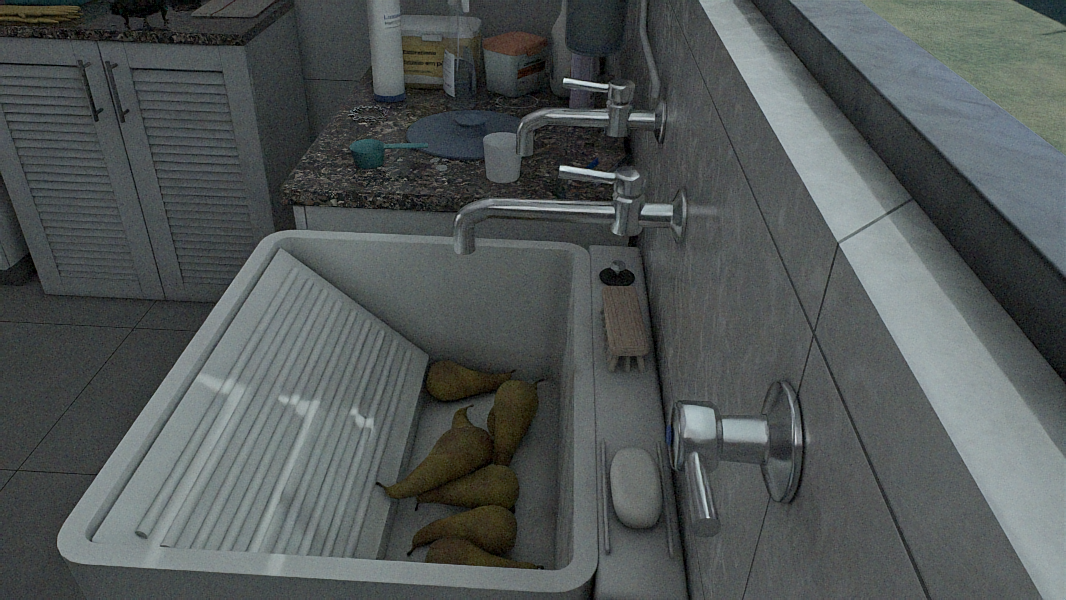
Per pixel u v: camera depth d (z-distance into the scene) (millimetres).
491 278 1170
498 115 1463
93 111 2165
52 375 2220
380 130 1404
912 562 270
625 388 877
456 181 1231
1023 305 297
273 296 1073
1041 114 4364
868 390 313
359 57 2537
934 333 296
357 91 1579
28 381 2196
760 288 484
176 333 2400
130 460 770
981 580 227
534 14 2435
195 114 2208
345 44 2517
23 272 2605
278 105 2359
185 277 2507
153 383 2200
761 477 461
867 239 358
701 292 675
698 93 737
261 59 2209
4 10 2118
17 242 2554
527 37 1571
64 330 2401
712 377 613
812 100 519
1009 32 5884
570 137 1396
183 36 2069
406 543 989
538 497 1057
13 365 2254
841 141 459
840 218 375
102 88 2174
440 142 1346
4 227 2491
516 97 1570
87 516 709
